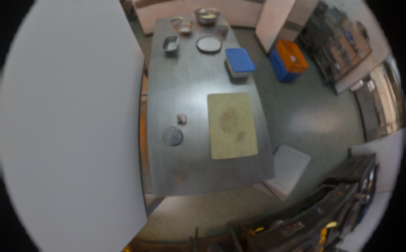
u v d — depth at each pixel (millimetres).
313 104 1721
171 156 639
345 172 971
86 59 312
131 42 688
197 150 648
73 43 221
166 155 640
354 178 672
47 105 162
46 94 154
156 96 725
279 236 665
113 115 526
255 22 1935
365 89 1293
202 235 1243
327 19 1160
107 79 473
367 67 626
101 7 292
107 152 447
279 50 1571
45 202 89
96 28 319
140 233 1217
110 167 448
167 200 1374
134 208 546
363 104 1490
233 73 709
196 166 627
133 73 760
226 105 696
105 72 452
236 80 755
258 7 1558
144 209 654
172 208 1347
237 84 747
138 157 749
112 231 307
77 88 288
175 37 799
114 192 427
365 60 617
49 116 171
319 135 1575
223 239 1010
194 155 642
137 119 806
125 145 613
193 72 767
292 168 721
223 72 769
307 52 2097
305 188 1363
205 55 806
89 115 357
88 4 204
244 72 694
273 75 1839
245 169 622
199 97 723
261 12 1639
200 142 659
